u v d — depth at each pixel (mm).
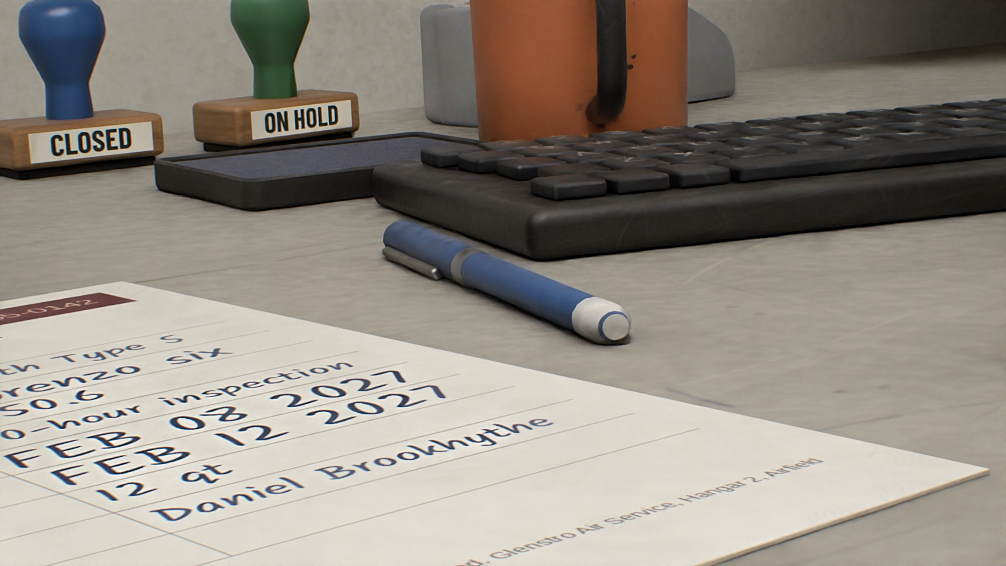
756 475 372
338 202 715
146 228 674
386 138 805
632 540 338
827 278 553
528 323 510
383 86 1046
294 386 450
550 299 502
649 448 392
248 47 859
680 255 594
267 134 849
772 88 1035
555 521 350
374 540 343
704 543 336
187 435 413
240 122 841
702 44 978
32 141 792
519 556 332
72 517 361
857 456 382
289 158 757
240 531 350
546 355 476
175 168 740
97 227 679
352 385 449
